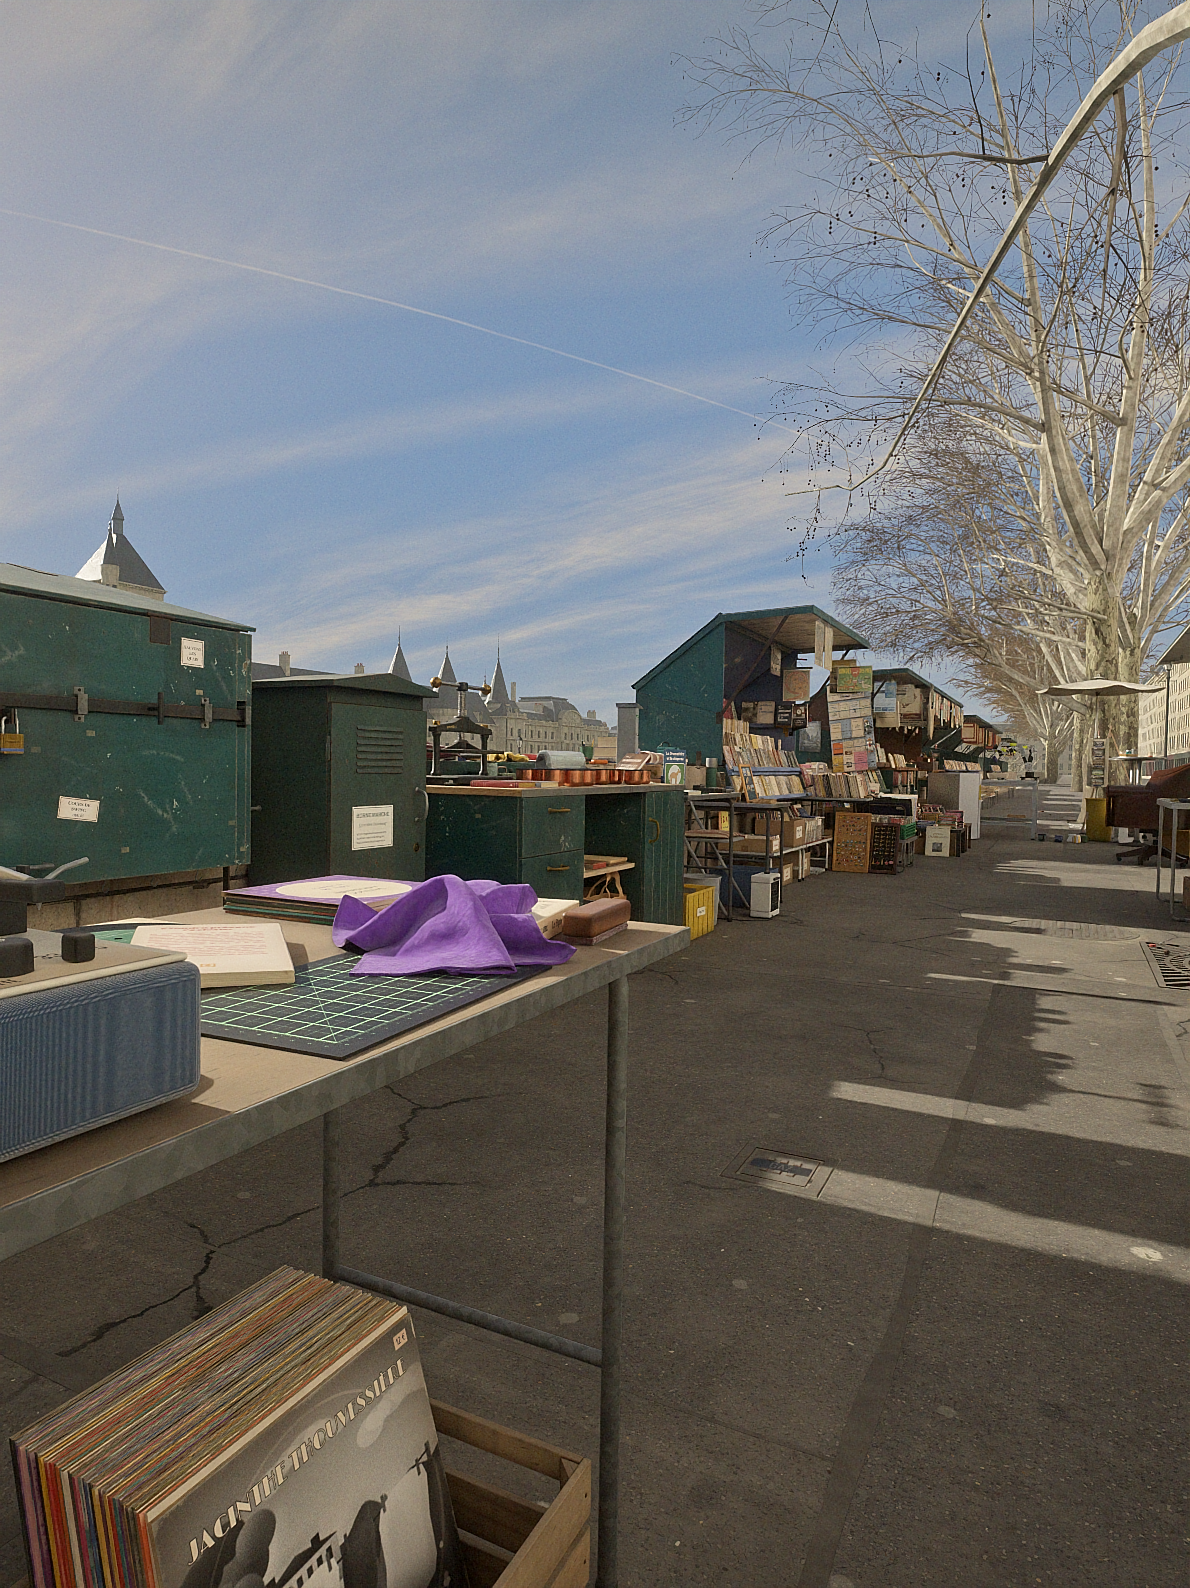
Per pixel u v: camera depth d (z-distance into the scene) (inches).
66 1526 29.51
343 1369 35.15
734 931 199.93
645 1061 111.15
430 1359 54.93
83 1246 66.73
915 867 337.87
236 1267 64.43
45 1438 30.87
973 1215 74.01
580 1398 51.79
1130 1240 70.39
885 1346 56.92
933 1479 46.26
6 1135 14.46
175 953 17.55
